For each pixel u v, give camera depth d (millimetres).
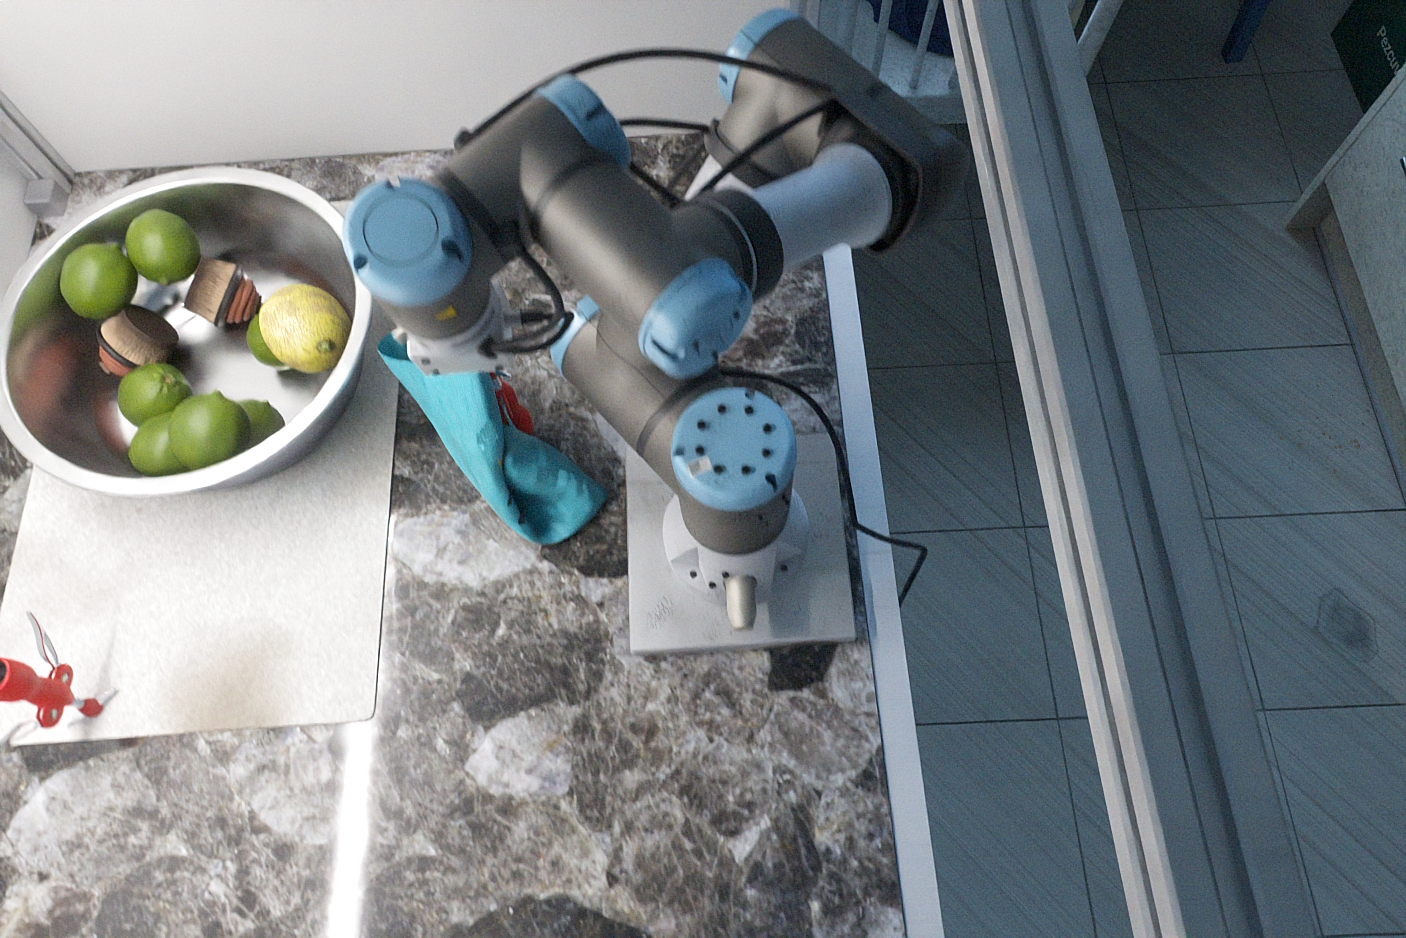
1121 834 251
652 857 823
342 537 938
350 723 873
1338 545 1772
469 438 833
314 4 937
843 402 985
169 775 861
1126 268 290
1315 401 1882
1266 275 1992
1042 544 1787
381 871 825
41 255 944
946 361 1937
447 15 957
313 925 811
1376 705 1664
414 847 832
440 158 1114
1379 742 1640
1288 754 1636
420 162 1113
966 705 1680
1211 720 241
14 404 885
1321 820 1596
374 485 958
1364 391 1887
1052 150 315
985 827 1605
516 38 986
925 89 1617
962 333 1961
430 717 873
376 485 958
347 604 912
